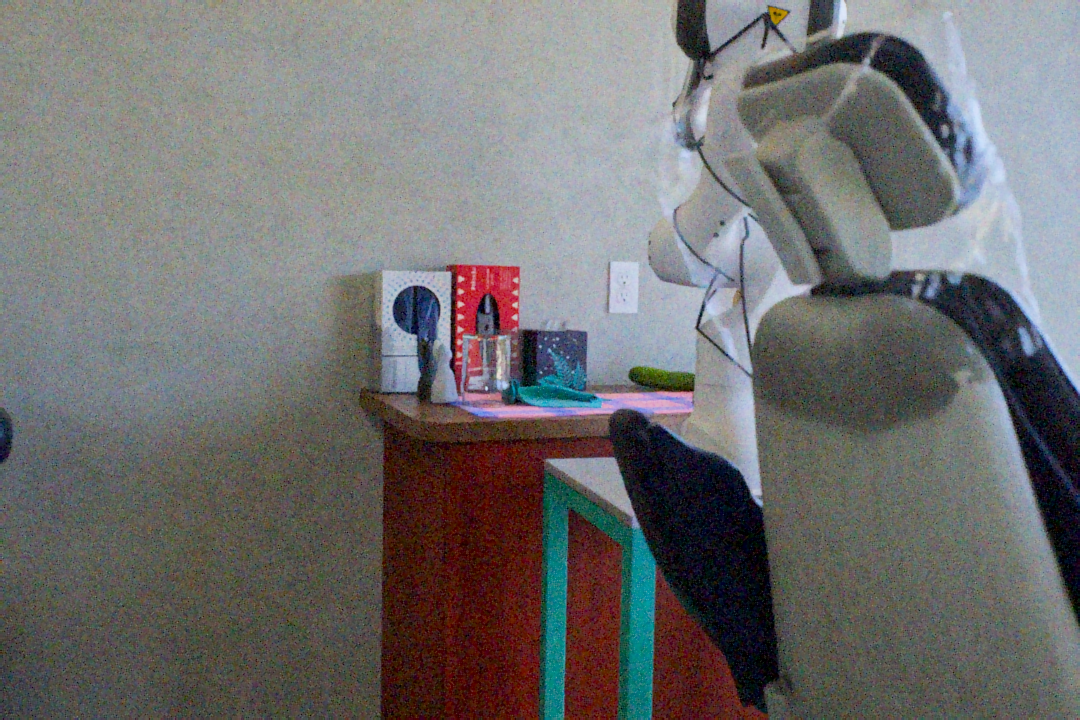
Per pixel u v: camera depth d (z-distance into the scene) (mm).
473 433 1649
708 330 1474
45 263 1881
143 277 1942
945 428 719
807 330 833
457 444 1667
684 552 1089
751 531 1112
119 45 1900
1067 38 2707
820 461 851
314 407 2072
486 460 1687
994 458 707
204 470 2005
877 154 766
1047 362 731
